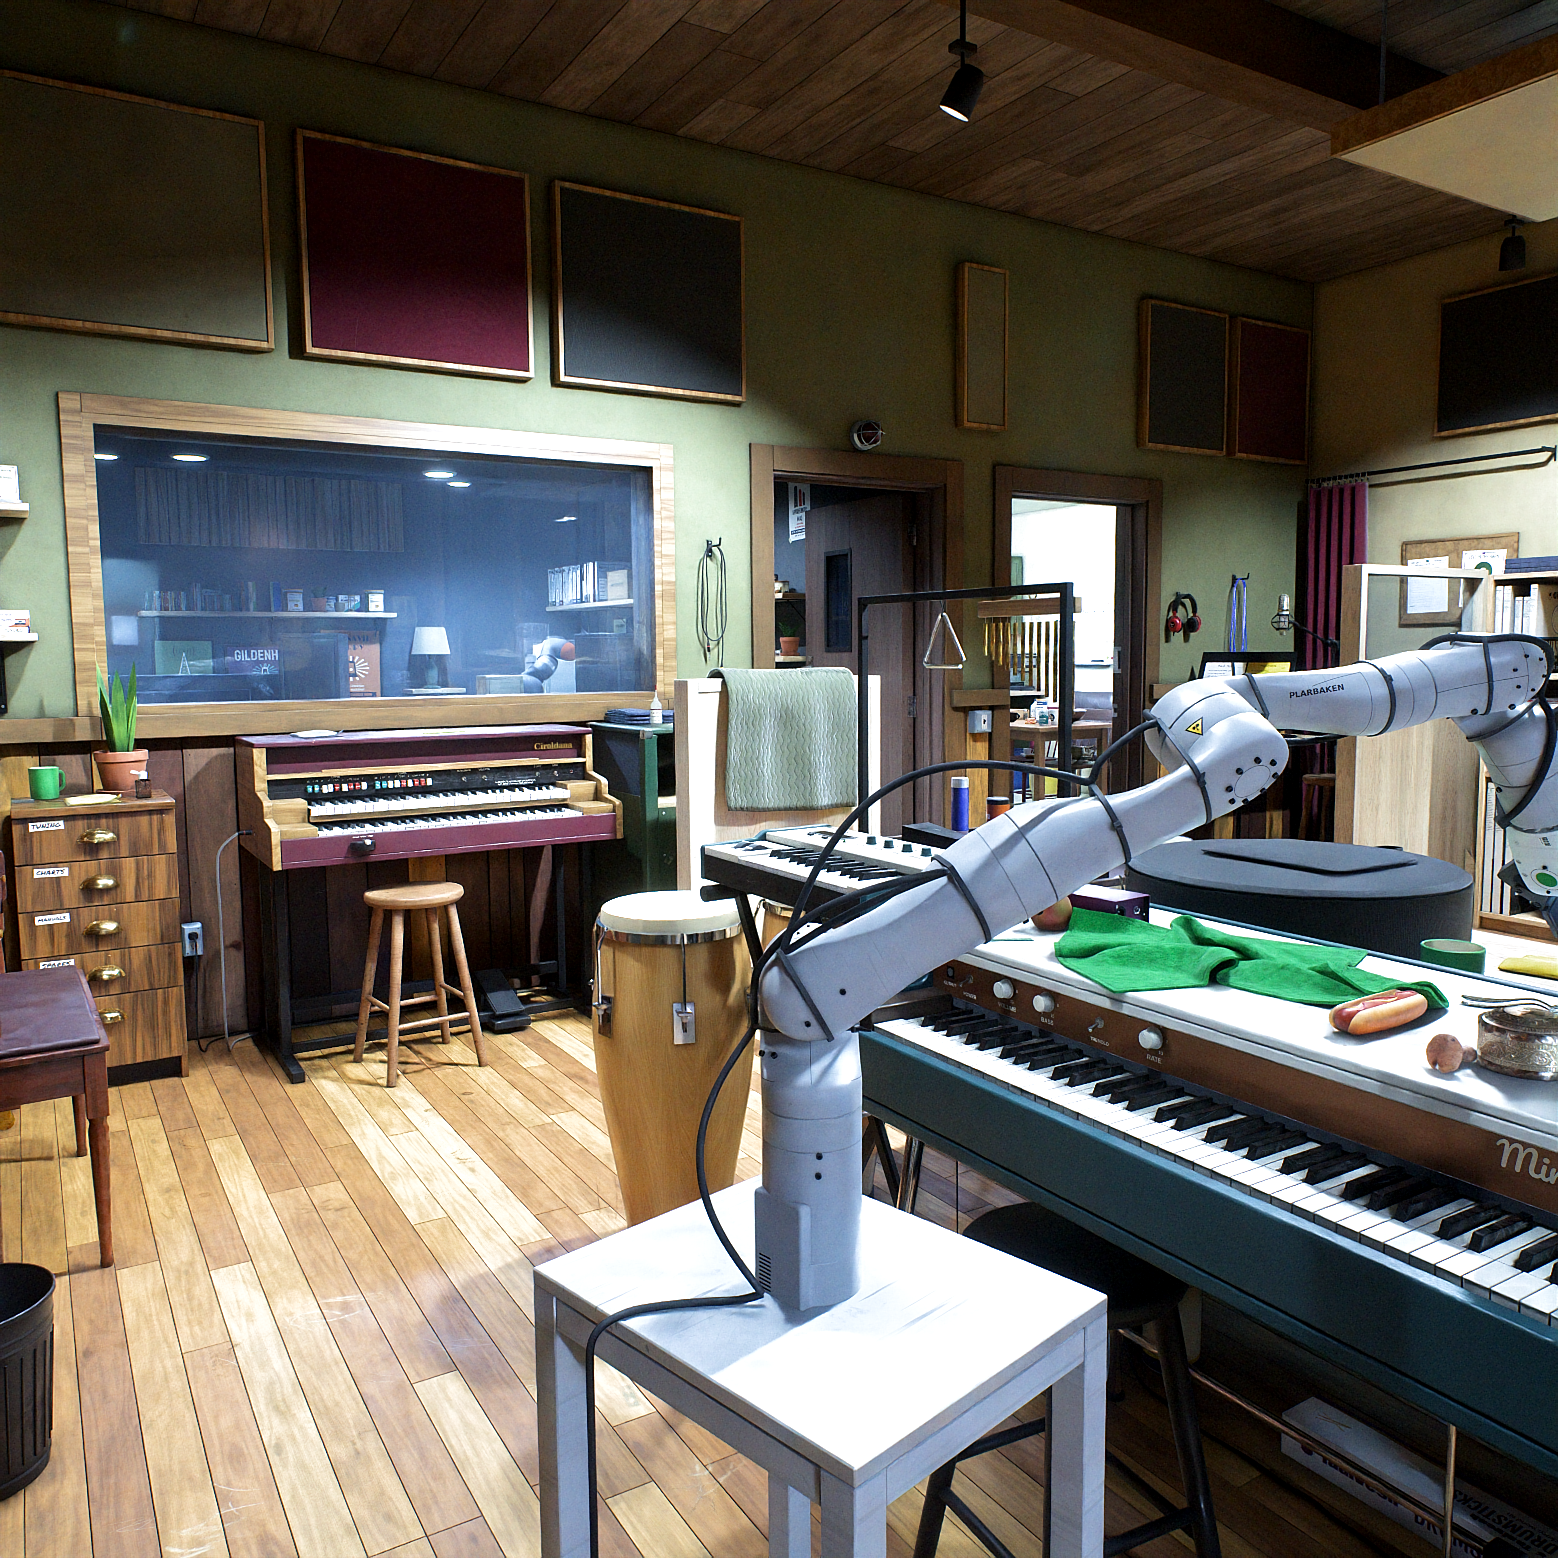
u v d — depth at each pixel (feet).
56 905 11.777
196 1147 10.745
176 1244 8.975
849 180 17.371
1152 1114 4.639
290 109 13.573
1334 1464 5.774
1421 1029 4.513
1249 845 7.430
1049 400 19.603
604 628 30.520
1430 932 6.439
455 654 30.157
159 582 26.692
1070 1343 3.564
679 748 13.294
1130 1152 4.356
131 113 12.637
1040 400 19.506
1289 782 23.423
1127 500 20.644
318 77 13.696
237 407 13.486
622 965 8.352
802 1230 3.589
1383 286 21.621
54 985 9.811
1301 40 13.080
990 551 19.206
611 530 29.839
